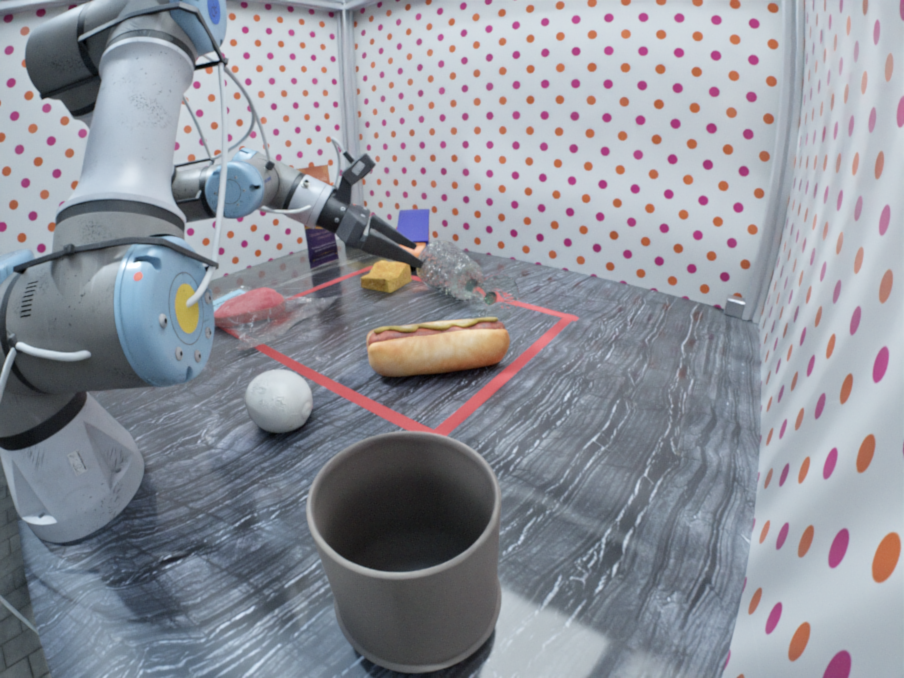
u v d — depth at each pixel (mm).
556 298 616
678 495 272
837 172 216
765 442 291
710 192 528
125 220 182
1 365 165
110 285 170
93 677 140
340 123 889
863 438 118
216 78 622
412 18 693
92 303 168
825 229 241
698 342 484
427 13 669
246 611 200
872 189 146
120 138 187
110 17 182
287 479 301
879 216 136
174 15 196
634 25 481
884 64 114
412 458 196
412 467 199
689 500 266
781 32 357
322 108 835
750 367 425
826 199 245
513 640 190
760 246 488
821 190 263
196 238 708
